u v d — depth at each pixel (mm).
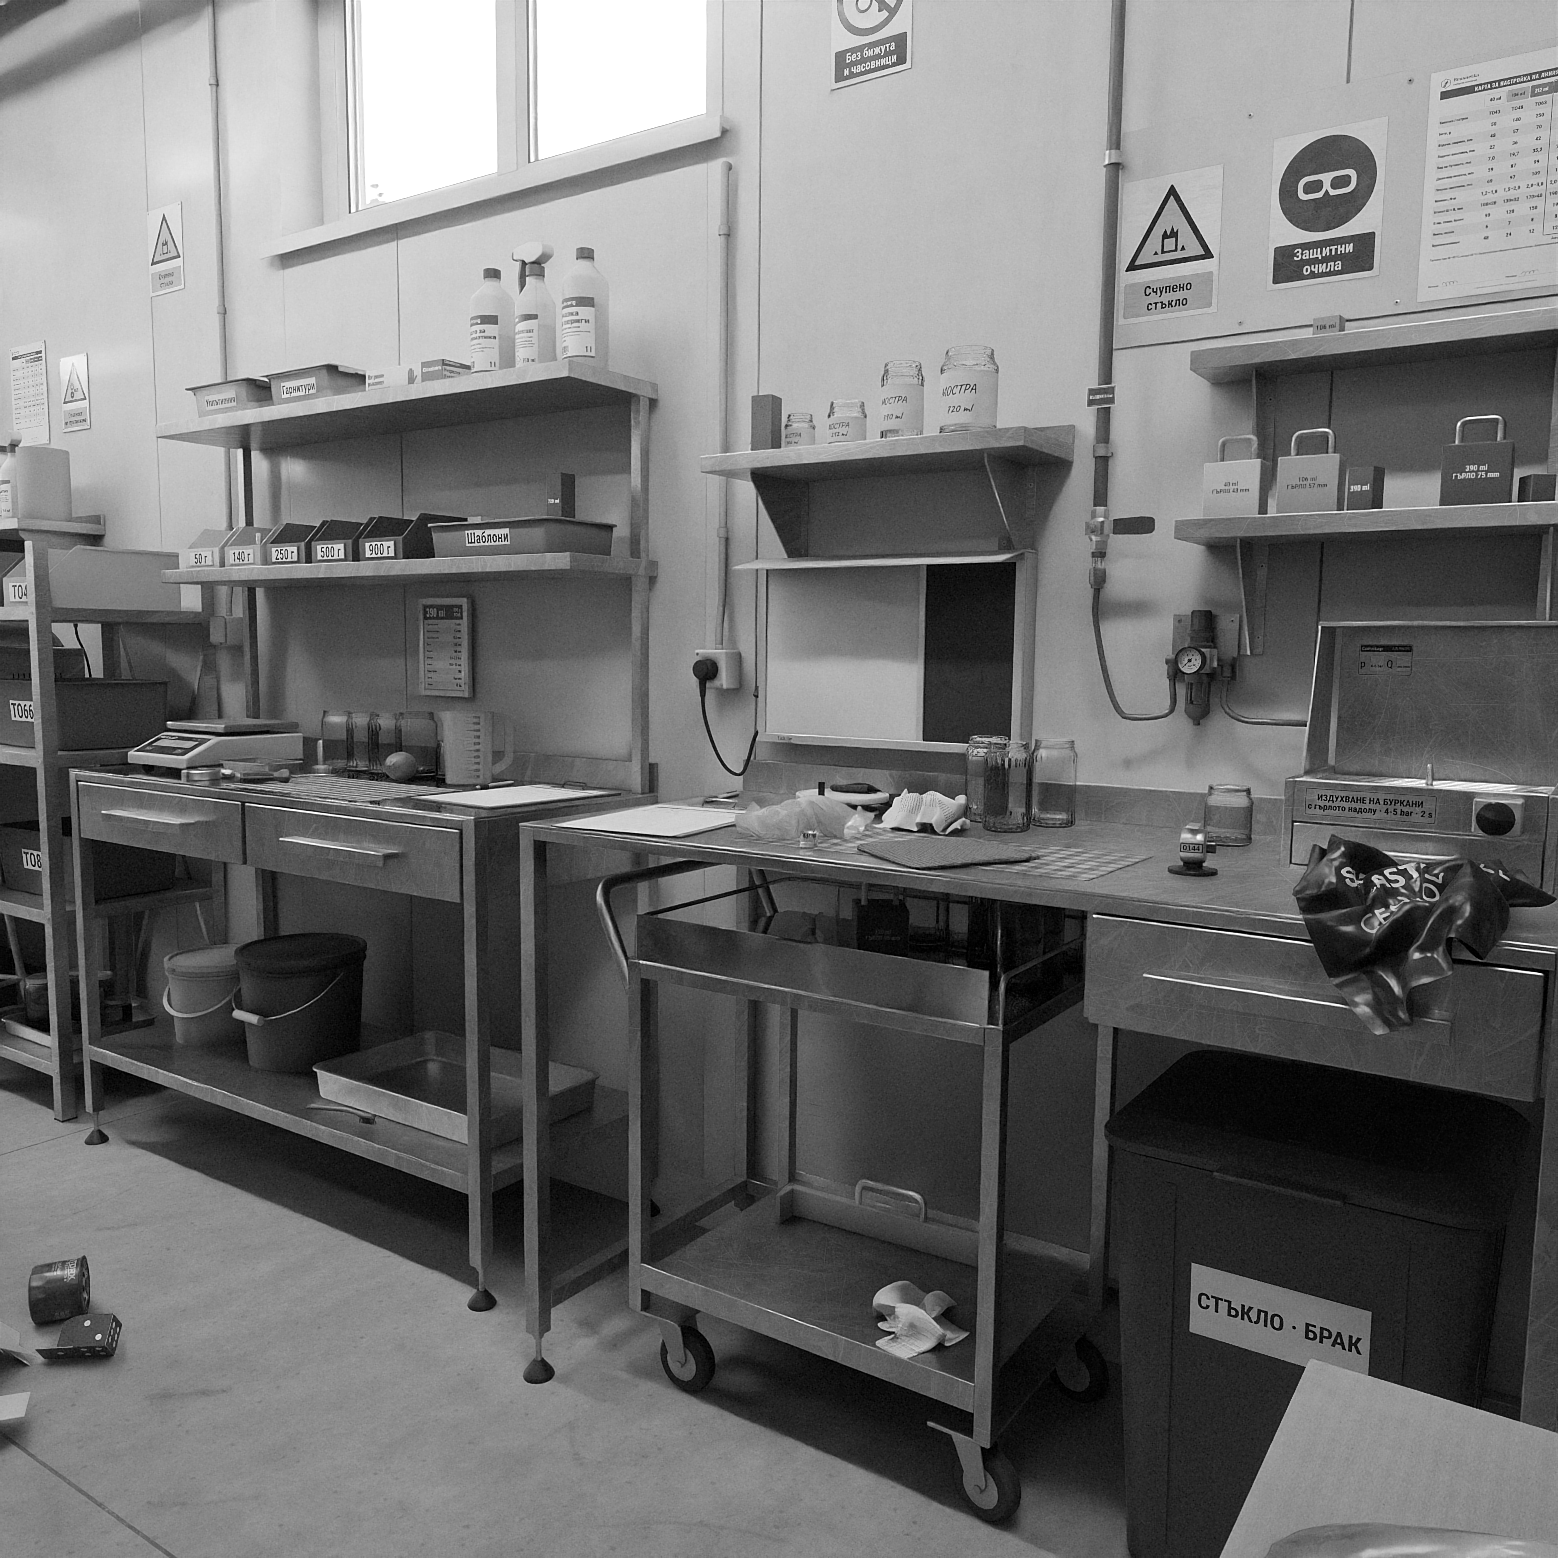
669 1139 2630
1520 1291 1771
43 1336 2148
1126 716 1965
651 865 2553
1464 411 1720
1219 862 1656
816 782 2335
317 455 3080
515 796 2427
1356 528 1670
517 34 2769
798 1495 1766
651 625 2542
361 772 2888
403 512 2931
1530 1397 1236
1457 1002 1243
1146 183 1926
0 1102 3232
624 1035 2676
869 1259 2033
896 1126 2319
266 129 3085
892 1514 1730
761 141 2310
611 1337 2165
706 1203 2377
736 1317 1880
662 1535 1684
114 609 3123
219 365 3269
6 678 3338
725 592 2417
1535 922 1304
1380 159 1748
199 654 3427
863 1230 2114
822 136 2234
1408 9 1718
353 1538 1672
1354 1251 1423
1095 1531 1701
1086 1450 1873
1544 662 1653
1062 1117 2135
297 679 3197
